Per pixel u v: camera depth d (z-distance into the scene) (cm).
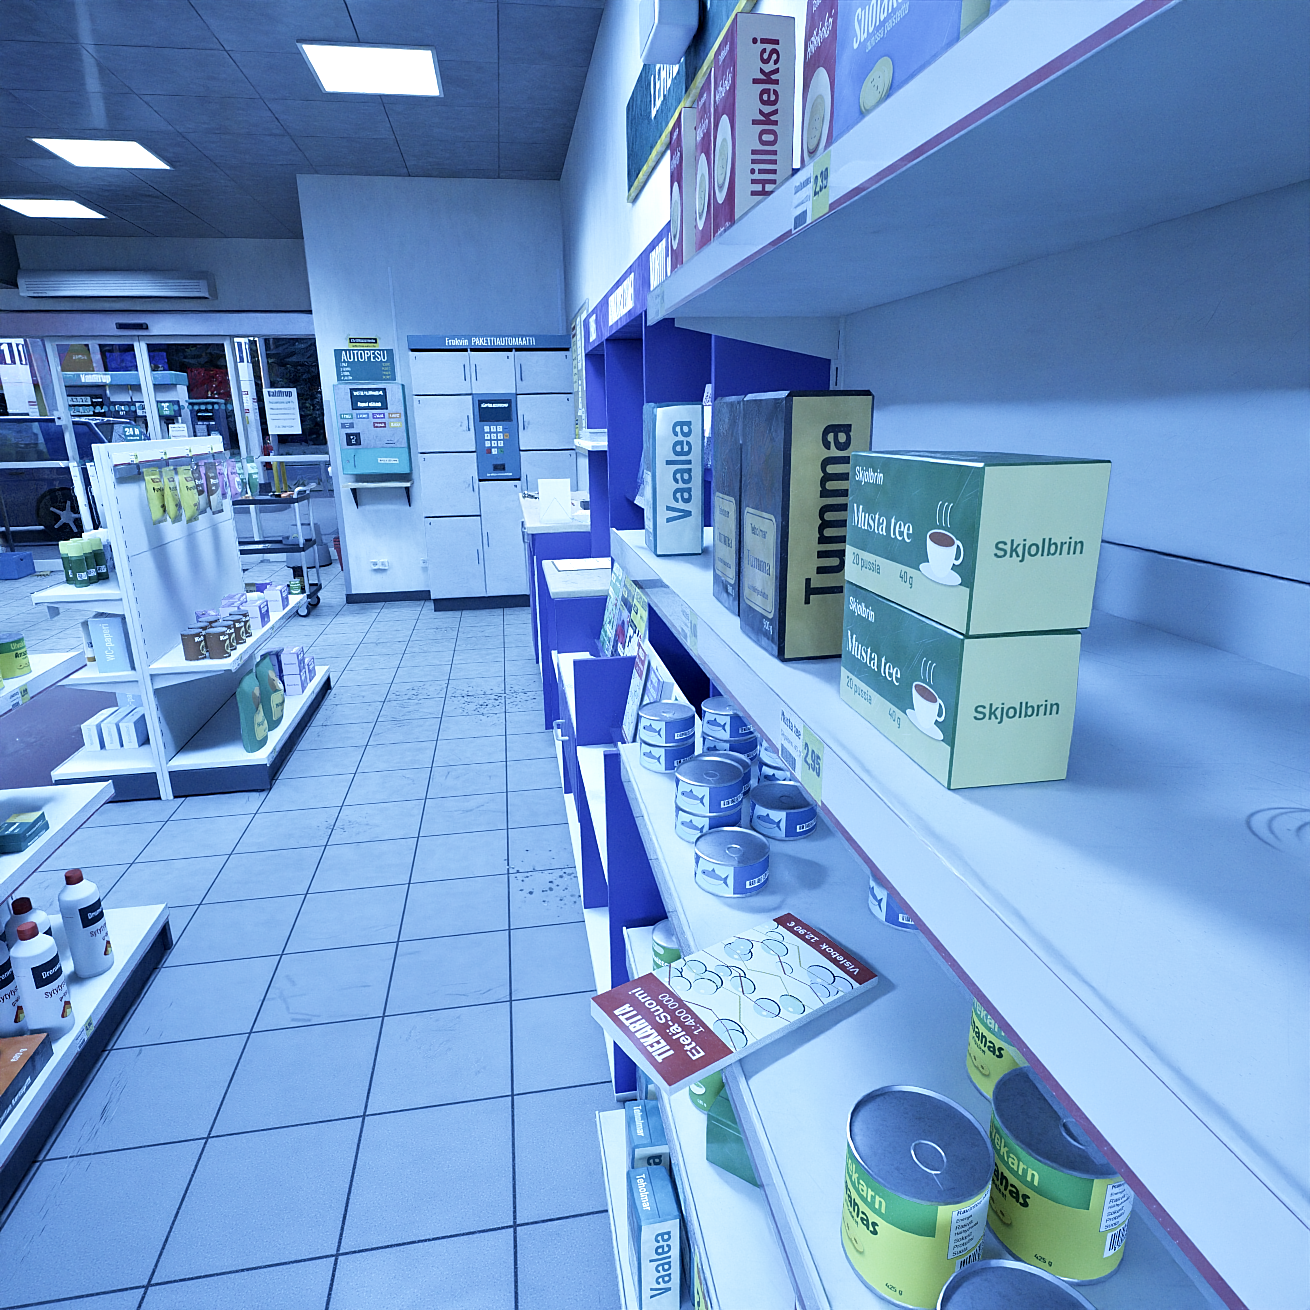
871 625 44.8
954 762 37.4
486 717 397.1
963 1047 69.2
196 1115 172.2
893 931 84.7
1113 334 67.6
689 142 99.4
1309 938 27.0
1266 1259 18.3
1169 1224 21.1
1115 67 33.3
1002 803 36.5
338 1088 178.5
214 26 350.7
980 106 36.2
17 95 420.4
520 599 622.9
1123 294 66.3
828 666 56.6
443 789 321.0
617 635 244.4
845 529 55.5
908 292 96.3
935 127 39.9
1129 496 67.0
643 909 150.1
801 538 55.0
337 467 618.2
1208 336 58.6
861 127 47.7
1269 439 54.5
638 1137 126.7
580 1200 152.0
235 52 375.8
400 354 604.1
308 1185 156.0
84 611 636.5
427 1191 154.3
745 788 114.2
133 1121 171.0
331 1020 198.7
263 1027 196.8
